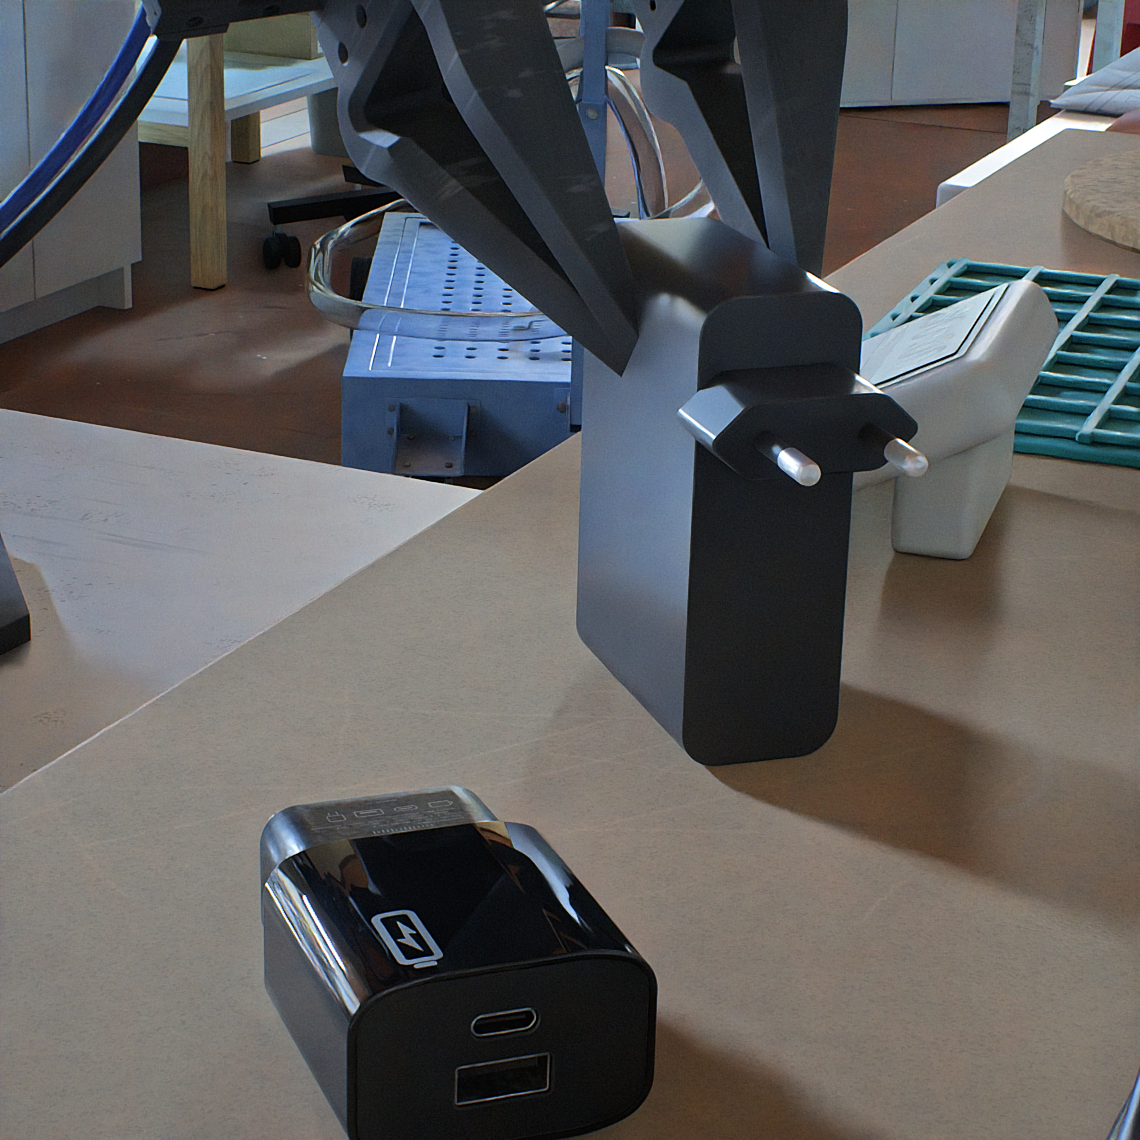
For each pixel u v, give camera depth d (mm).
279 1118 380
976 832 472
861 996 417
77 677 857
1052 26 5680
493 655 540
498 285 3507
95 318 3989
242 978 417
